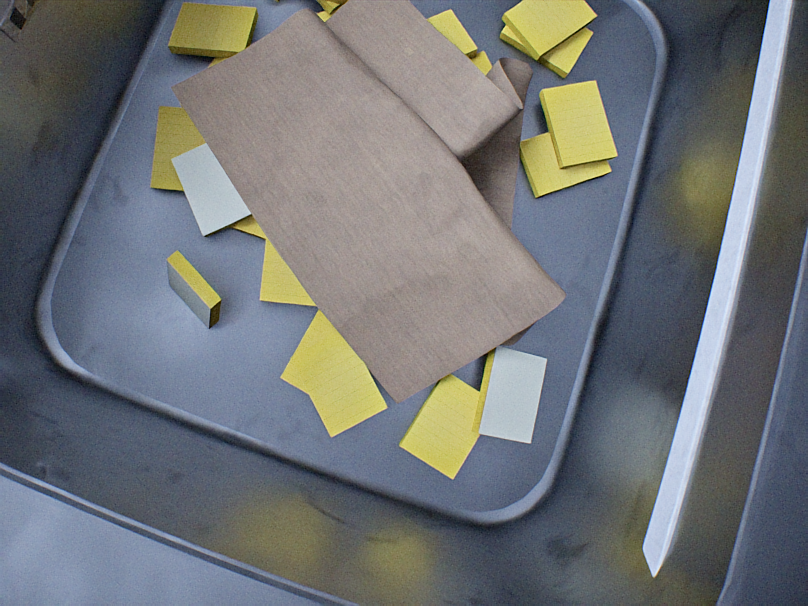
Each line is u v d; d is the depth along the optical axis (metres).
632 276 0.395
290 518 0.297
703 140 0.362
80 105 0.395
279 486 0.341
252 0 0.455
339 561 0.264
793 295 0.248
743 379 0.261
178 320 0.414
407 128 0.379
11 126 0.337
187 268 0.370
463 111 0.380
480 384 0.407
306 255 0.386
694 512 0.260
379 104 0.387
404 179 0.379
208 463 0.337
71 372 0.406
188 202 0.428
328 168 0.393
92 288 0.418
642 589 0.265
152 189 0.430
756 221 0.289
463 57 0.389
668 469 0.287
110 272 0.420
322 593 0.228
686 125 0.389
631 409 0.340
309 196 0.393
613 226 0.425
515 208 0.427
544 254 0.422
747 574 0.226
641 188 0.424
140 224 0.426
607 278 0.418
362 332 0.389
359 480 0.395
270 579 0.228
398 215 0.379
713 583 0.233
